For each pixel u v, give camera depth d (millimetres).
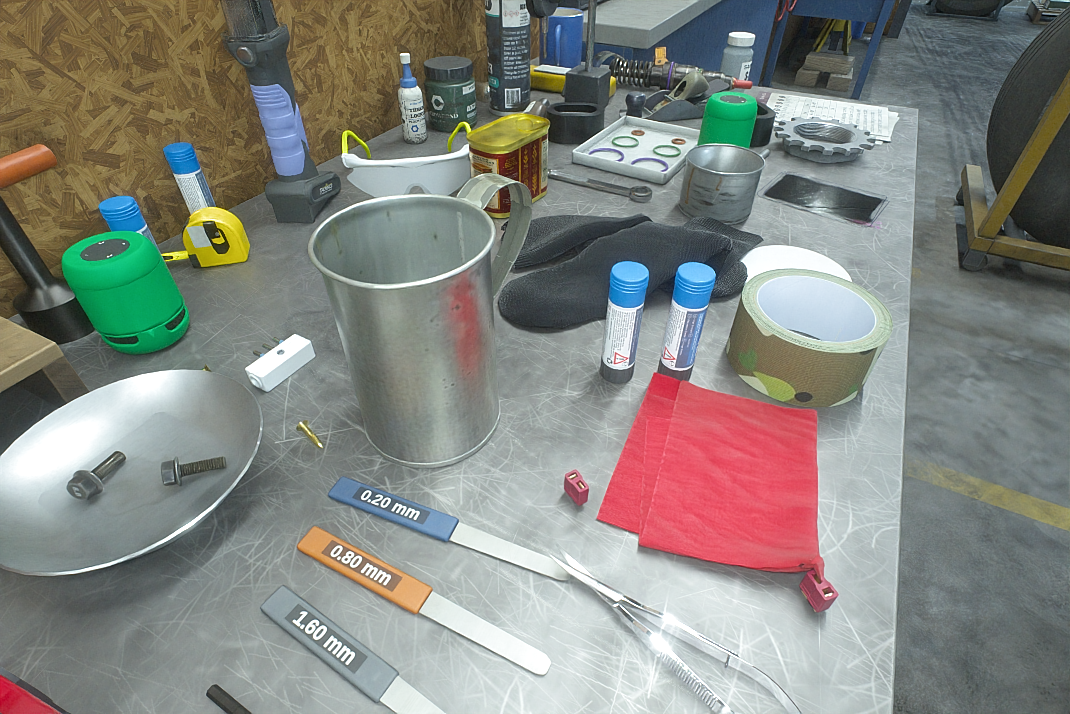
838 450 386
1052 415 1632
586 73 876
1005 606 1212
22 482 335
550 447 387
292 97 574
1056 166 2064
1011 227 2281
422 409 337
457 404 345
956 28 5467
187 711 266
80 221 525
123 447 367
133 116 537
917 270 2213
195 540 333
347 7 715
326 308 506
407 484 363
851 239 602
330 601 306
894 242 598
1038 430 1589
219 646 288
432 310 294
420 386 325
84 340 471
